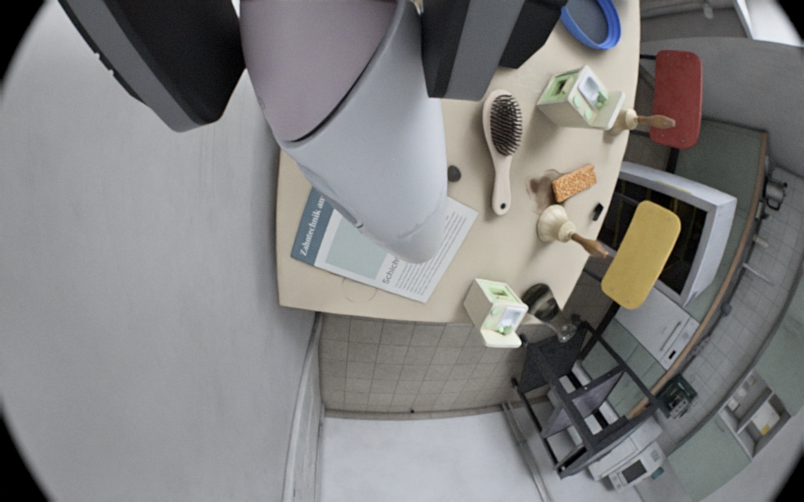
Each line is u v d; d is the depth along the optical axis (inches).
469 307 19.43
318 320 50.25
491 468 60.22
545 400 89.82
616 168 17.19
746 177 21.45
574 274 21.47
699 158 36.86
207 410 8.39
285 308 25.64
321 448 58.49
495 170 15.35
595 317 72.91
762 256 22.09
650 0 14.69
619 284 27.00
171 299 6.73
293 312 29.79
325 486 47.15
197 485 5.25
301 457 33.15
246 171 12.33
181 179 6.67
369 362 63.53
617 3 9.90
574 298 65.74
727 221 19.68
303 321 37.27
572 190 16.87
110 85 2.08
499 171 15.16
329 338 58.02
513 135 13.75
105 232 3.29
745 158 20.65
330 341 58.50
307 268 17.22
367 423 71.39
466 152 15.32
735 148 23.40
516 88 13.72
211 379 9.40
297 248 16.30
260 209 15.67
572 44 12.25
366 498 46.63
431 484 53.94
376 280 18.24
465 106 14.00
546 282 21.19
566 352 65.37
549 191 17.26
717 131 28.35
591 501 41.74
